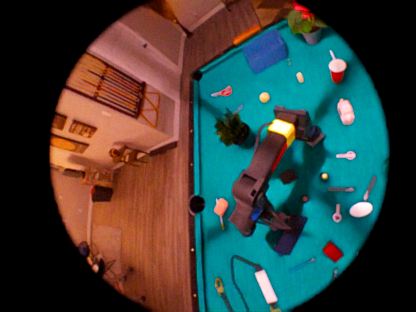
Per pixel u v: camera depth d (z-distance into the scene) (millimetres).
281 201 741
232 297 739
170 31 3163
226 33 2614
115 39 1923
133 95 2043
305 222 645
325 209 621
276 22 990
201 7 2954
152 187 2704
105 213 3803
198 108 1286
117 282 2271
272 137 365
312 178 685
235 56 1203
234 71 1164
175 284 1874
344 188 589
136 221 2769
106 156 3111
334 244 561
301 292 569
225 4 2730
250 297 688
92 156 3047
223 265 824
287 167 765
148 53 2466
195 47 3126
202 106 1280
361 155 583
